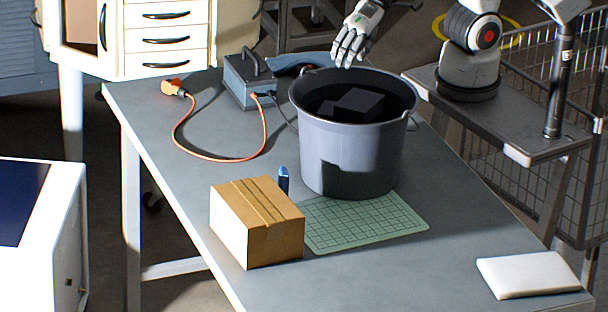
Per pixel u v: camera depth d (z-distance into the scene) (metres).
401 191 3.799
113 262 4.849
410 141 4.015
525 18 6.547
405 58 6.169
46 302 4.106
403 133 3.724
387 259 3.541
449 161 3.936
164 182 3.787
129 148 4.249
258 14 4.881
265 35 6.288
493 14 3.969
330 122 3.607
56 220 4.175
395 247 3.585
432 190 3.810
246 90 4.081
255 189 3.564
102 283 4.750
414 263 3.532
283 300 3.384
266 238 3.457
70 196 4.282
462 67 4.005
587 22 6.530
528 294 3.435
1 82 5.505
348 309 3.367
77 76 5.006
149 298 4.694
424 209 3.733
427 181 3.846
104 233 4.987
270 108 4.131
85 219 4.522
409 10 6.560
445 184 3.838
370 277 3.476
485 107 4.019
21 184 4.320
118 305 4.656
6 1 5.363
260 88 4.094
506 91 4.102
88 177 5.278
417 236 3.629
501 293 3.416
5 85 5.517
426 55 6.201
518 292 3.425
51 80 5.577
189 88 4.207
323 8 6.239
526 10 6.617
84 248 4.573
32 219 4.174
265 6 6.237
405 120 3.690
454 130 5.683
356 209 3.714
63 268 4.329
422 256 3.558
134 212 4.358
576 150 3.899
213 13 4.694
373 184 3.731
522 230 3.674
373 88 3.862
